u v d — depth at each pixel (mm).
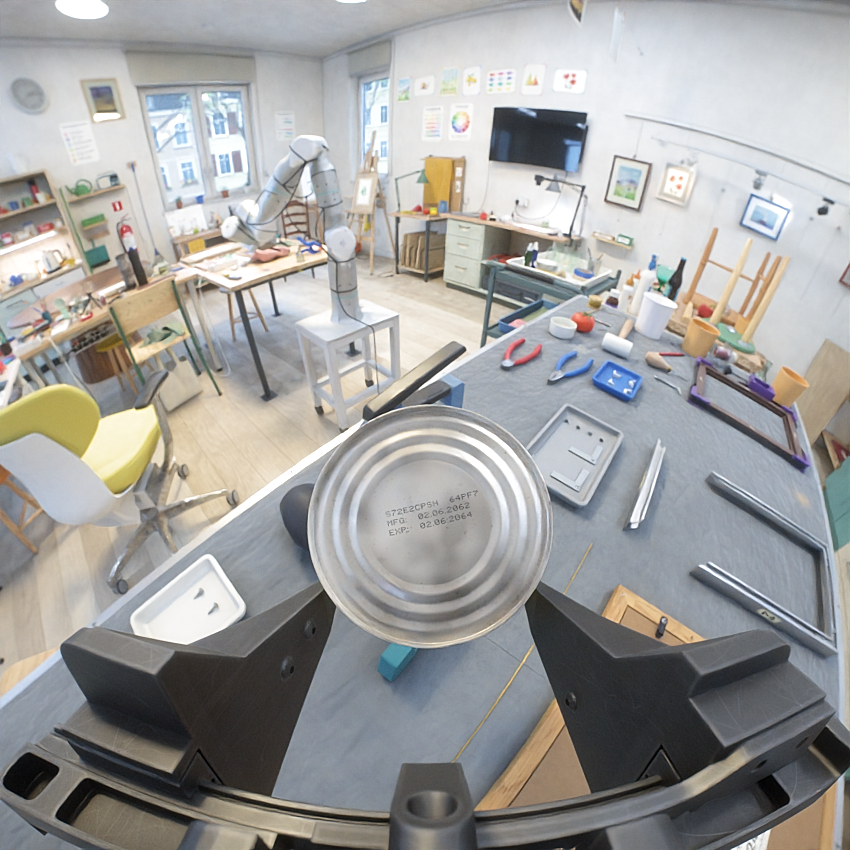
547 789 177
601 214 2433
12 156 1103
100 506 690
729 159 1374
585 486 402
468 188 3016
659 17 1110
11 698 142
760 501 380
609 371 612
